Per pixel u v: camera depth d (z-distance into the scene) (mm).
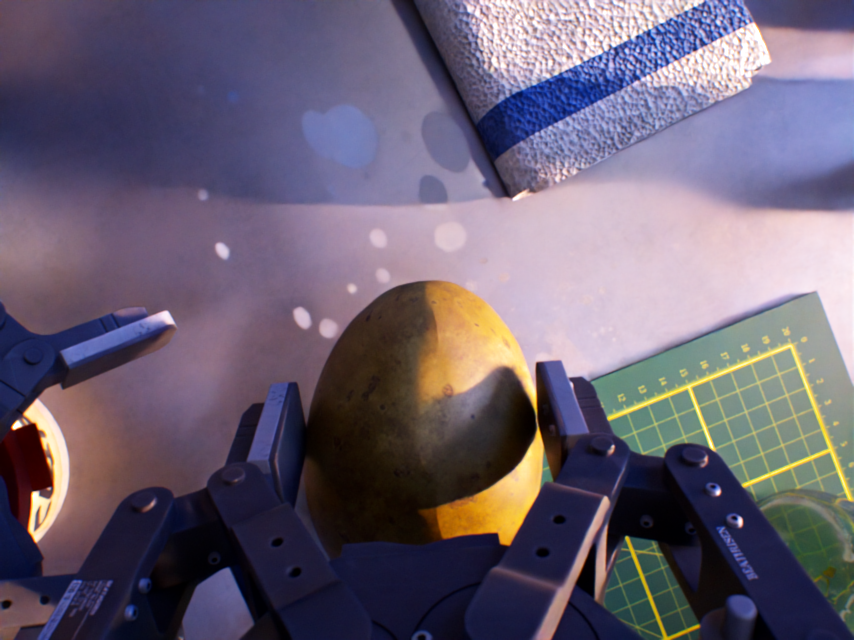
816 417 326
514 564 127
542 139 294
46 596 200
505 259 322
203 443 315
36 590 195
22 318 311
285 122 318
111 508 313
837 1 331
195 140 316
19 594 193
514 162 298
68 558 312
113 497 313
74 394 312
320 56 319
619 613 321
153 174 315
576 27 294
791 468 325
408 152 320
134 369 314
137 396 314
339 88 319
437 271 321
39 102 312
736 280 327
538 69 293
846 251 330
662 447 322
